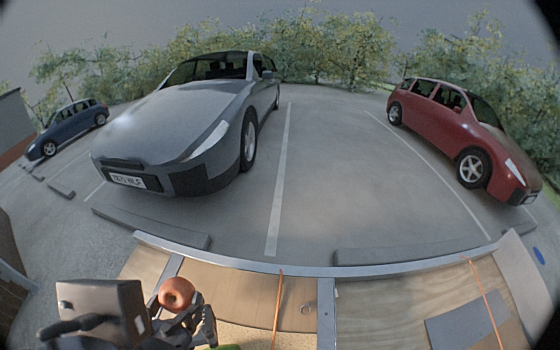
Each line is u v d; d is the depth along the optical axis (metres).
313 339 0.194
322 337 0.196
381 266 0.453
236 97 1.292
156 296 0.174
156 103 1.359
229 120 1.115
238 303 0.258
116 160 0.943
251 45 9.127
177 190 1.012
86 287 0.051
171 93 1.564
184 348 0.092
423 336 0.243
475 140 1.211
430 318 0.281
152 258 0.534
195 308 0.155
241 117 1.292
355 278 0.453
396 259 0.819
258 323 0.226
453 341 0.170
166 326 0.110
